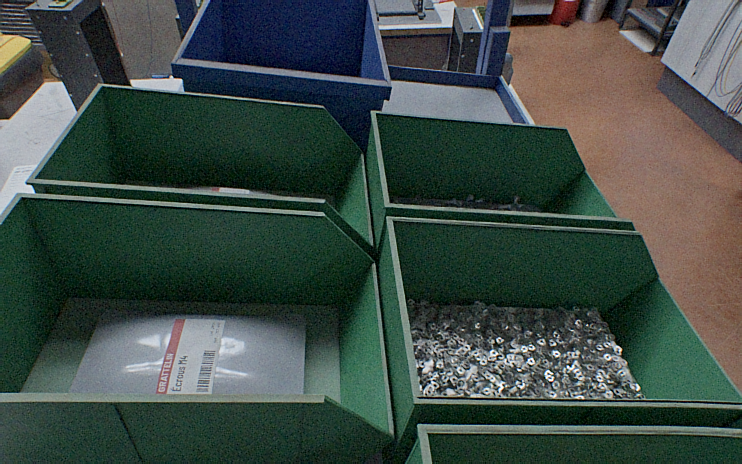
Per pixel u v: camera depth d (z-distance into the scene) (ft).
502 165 2.376
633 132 11.629
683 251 8.693
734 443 1.207
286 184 2.377
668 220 9.306
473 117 3.286
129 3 8.922
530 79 13.744
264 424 1.172
